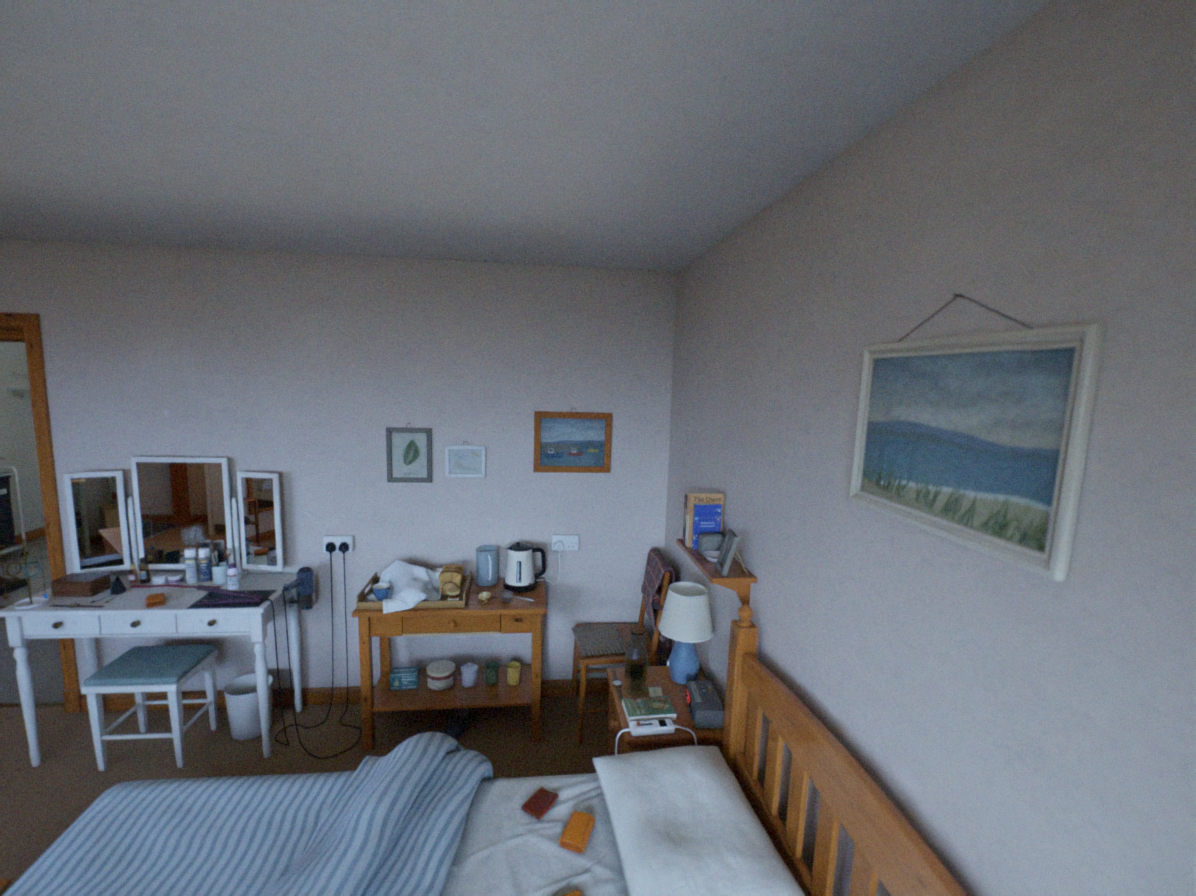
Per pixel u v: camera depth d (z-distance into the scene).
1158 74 0.652
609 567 3.053
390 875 1.266
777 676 1.658
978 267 0.925
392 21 0.890
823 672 1.399
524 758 2.581
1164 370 0.646
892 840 1.007
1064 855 0.757
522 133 1.293
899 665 1.111
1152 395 0.659
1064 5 0.771
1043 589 0.799
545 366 2.858
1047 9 0.797
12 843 2.007
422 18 0.881
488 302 2.780
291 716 2.838
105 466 2.672
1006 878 0.849
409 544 2.903
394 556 2.903
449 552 2.935
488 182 1.627
